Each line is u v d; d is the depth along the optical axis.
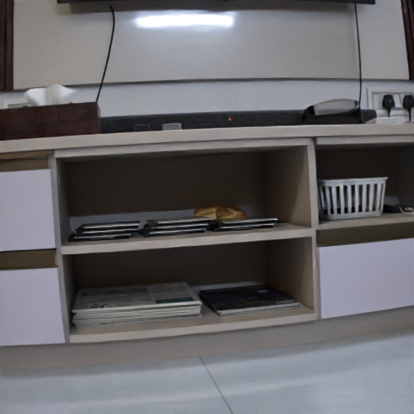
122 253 1.675
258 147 1.358
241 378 1.184
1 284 1.220
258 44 1.722
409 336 1.371
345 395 1.038
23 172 1.221
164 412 1.018
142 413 1.015
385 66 1.800
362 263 1.368
